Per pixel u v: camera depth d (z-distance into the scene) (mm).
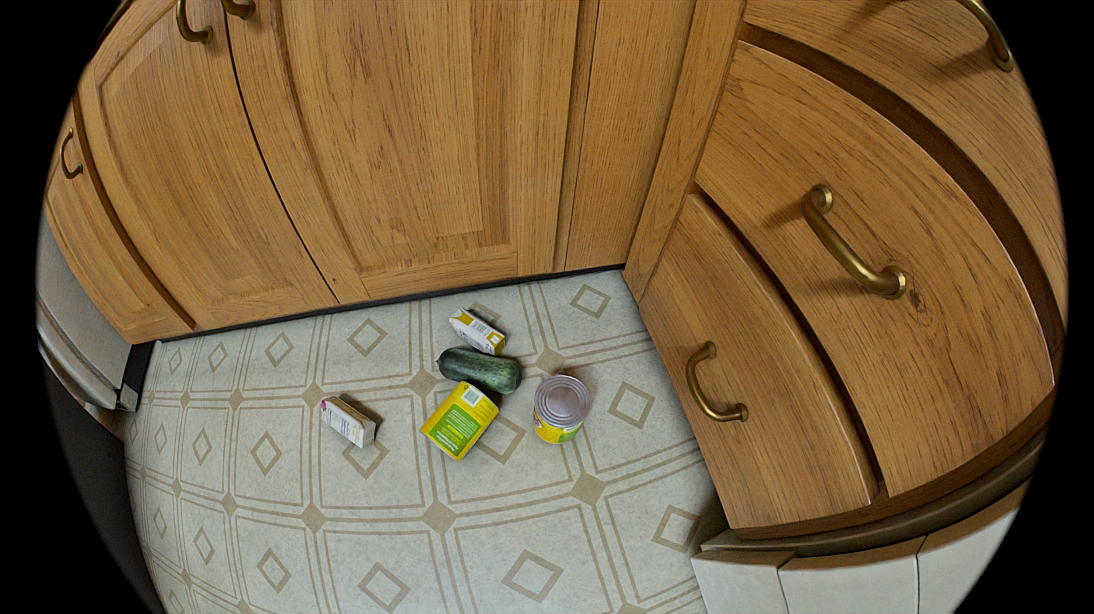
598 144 378
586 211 461
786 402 210
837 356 161
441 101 272
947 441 60
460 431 401
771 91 173
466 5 203
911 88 66
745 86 196
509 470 431
